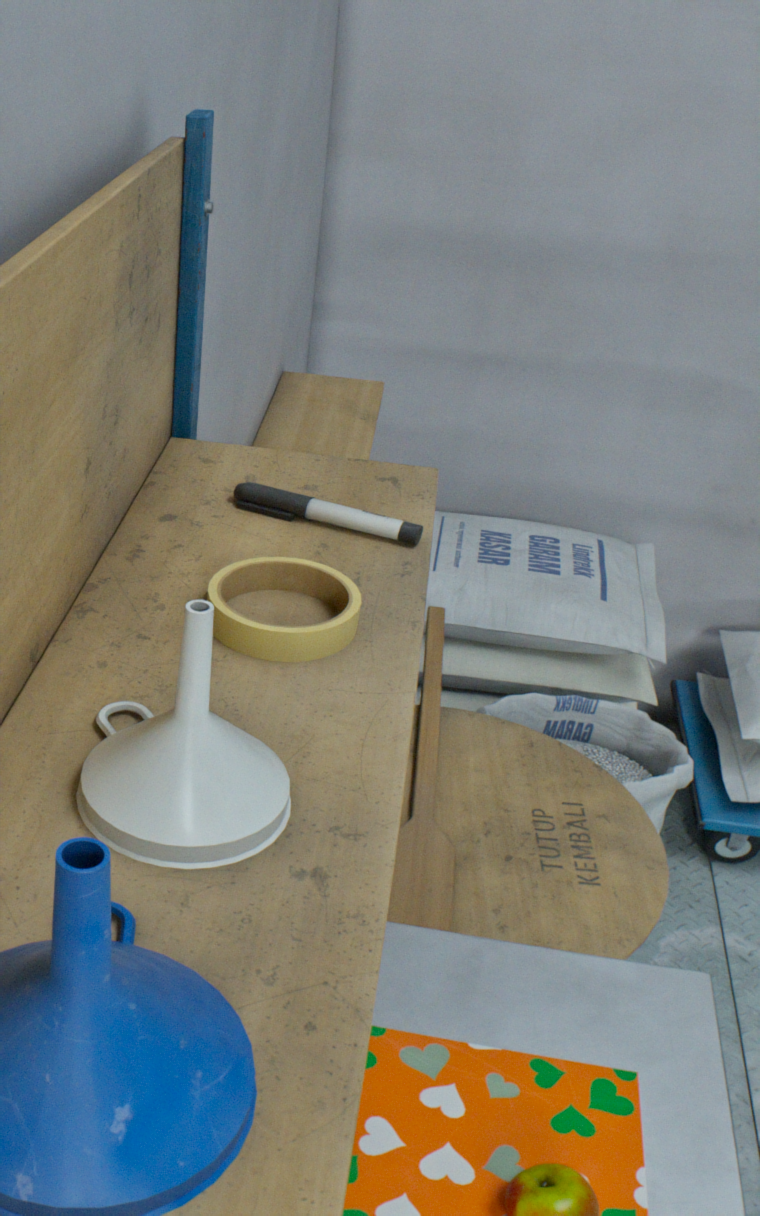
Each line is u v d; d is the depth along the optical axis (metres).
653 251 2.253
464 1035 1.109
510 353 2.439
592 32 2.093
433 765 1.772
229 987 0.489
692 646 2.643
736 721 2.393
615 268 2.291
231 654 0.716
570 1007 1.134
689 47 2.055
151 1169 0.391
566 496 2.557
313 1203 0.397
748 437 2.374
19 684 0.683
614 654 2.185
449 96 2.225
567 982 1.163
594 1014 1.124
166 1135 0.396
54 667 0.705
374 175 2.342
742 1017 1.973
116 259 0.742
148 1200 0.389
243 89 1.302
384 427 2.602
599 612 2.182
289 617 0.751
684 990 1.145
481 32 2.150
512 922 1.504
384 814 0.586
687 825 2.431
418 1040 1.105
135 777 0.567
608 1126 1.007
